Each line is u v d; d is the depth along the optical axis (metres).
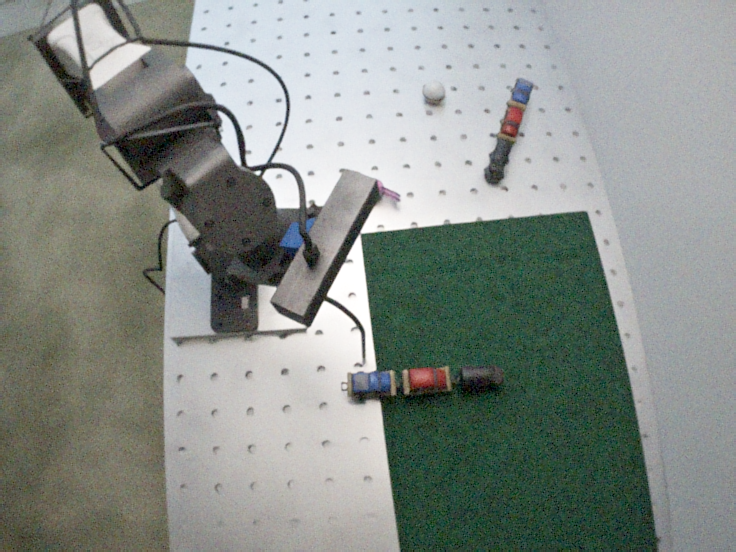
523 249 0.802
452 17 0.971
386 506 0.678
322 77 0.912
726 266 0.543
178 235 0.790
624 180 0.777
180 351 0.744
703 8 0.509
